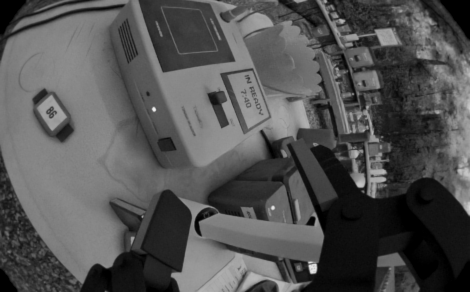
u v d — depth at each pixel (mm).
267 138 460
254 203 262
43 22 108
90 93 197
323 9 2057
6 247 257
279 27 329
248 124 292
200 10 234
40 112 139
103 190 205
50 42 137
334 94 2626
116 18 181
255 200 263
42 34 120
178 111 207
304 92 383
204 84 236
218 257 328
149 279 56
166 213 82
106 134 214
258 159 438
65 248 150
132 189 234
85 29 175
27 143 133
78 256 160
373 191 2921
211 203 314
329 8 2294
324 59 2466
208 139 235
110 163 215
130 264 53
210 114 240
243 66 298
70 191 173
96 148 203
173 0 198
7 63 80
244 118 286
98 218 194
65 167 171
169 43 197
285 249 142
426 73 5869
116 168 221
